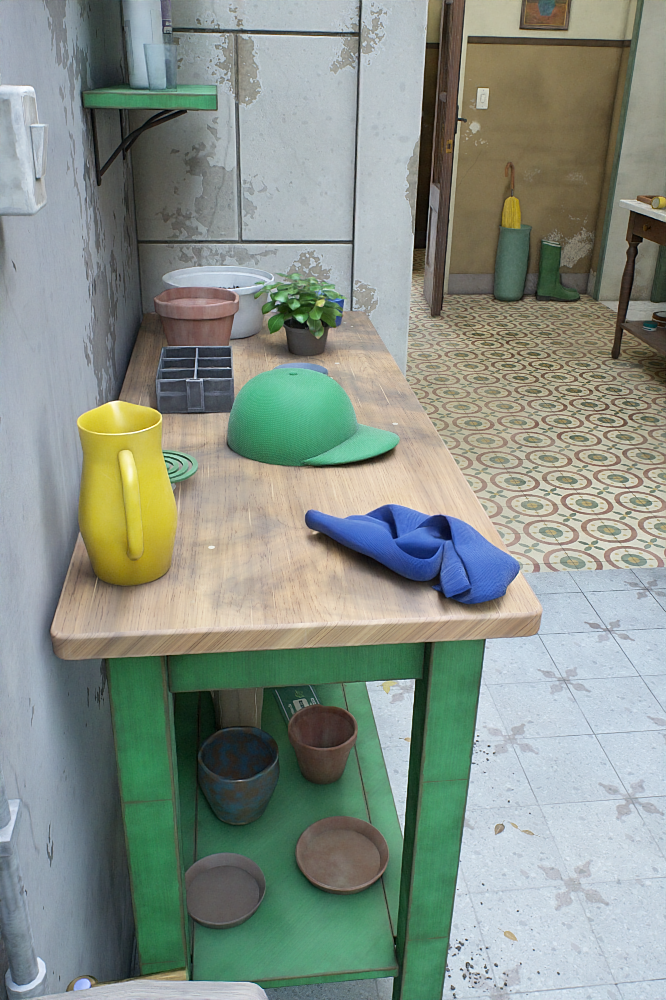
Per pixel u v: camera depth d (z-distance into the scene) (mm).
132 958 1504
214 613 910
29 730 817
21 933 677
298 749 1533
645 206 4264
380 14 1834
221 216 1989
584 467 3422
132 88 1402
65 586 951
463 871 1682
